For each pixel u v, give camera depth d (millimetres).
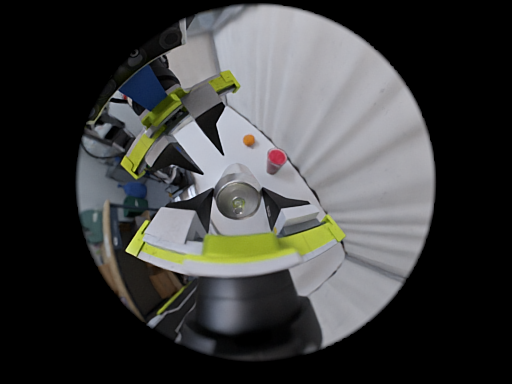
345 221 303
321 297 196
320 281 290
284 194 467
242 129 595
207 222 81
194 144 560
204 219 74
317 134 266
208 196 92
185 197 448
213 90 61
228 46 152
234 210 107
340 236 51
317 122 230
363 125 106
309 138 307
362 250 213
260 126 557
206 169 501
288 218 62
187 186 421
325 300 164
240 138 568
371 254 153
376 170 121
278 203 81
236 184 99
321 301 171
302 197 463
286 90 224
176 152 74
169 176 320
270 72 197
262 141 563
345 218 298
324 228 63
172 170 336
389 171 82
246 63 213
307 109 233
